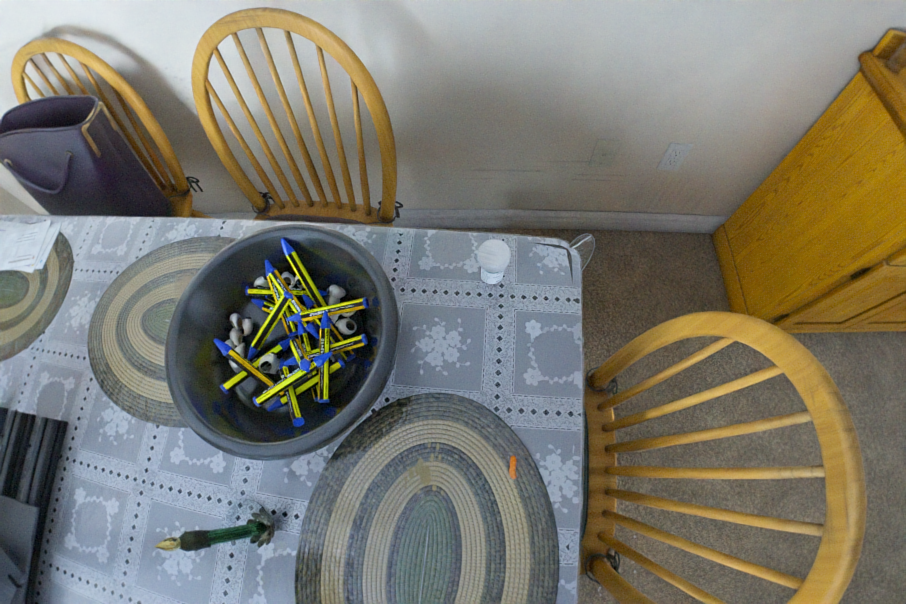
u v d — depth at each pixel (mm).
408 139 1115
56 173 771
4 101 909
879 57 657
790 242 1013
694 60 808
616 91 916
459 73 904
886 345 1196
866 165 734
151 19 750
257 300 526
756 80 826
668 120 981
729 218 1317
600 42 800
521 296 561
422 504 455
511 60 863
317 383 466
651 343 611
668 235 1445
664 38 770
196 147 1149
